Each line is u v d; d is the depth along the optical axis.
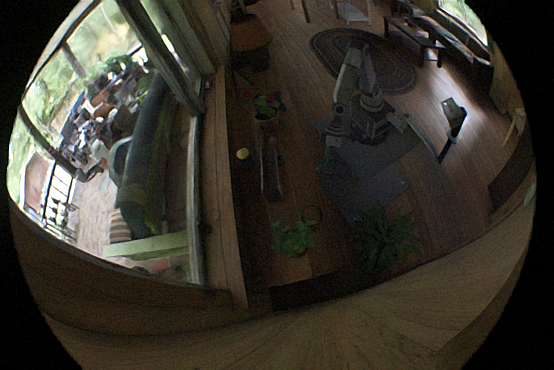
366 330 0.220
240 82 1.691
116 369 0.076
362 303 0.541
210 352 0.240
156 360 0.155
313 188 1.131
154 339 0.294
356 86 2.120
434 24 1.905
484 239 0.373
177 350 0.232
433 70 2.023
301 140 1.279
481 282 0.117
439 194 1.419
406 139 1.102
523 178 0.530
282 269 0.987
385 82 2.065
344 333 0.247
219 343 0.317
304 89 2.269
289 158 1.244
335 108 0.701
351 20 2.756
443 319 0.112
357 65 0.619
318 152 1.874
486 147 1.380
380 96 0.909
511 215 0.262
